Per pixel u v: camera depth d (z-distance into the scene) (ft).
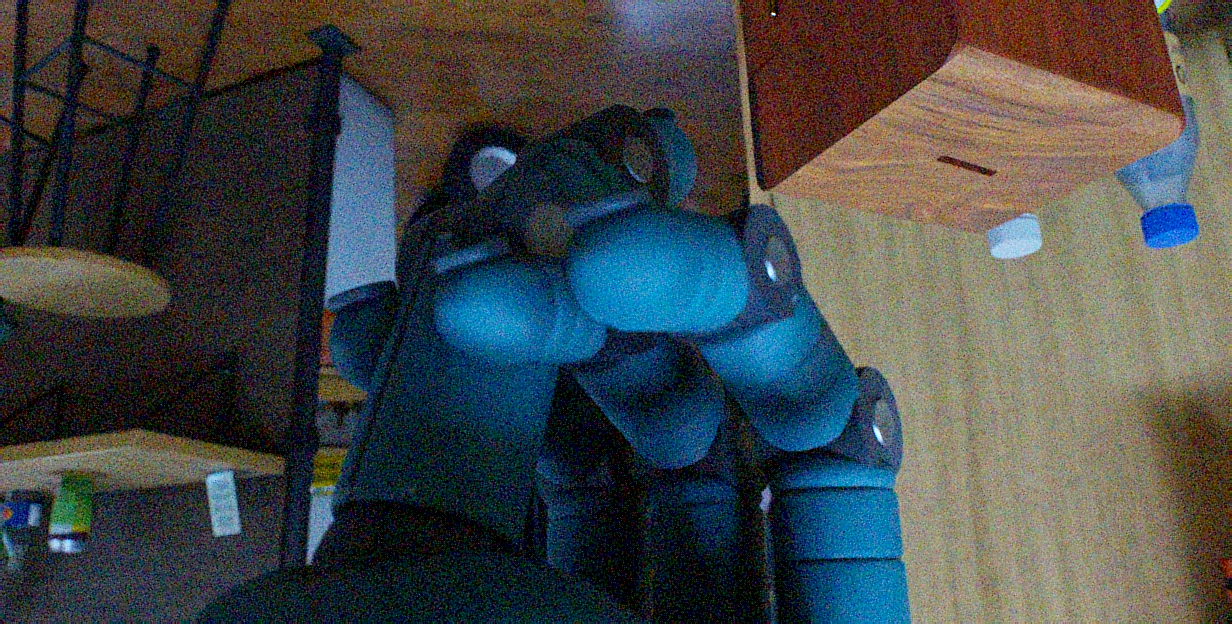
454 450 0.364
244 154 6.205
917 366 2.441
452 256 0.377
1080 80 1.251
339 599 0.308
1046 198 1.556
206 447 4.797
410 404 0.373
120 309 5.385
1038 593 2.184
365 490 0.357
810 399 0.414
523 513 0.387
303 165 5.948
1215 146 2.292
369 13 5.977
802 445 0.431
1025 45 1.214
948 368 2.408
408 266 0.444
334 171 6.279
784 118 1.477
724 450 0.468
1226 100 2.310
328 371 13.048
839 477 0.424
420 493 0.352
